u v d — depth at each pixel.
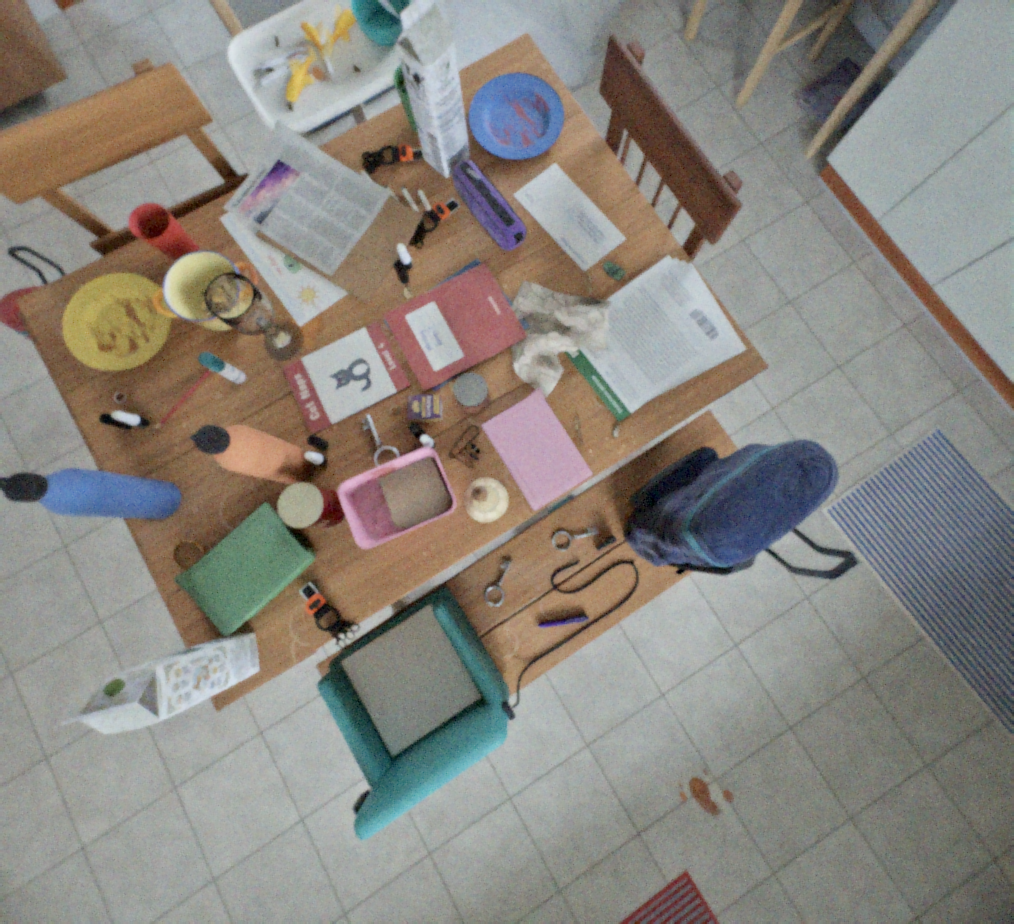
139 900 1.397
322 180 0.907
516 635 1.067
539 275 0.879
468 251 0.888
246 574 0.735
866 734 1.446
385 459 0.827
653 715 1.458
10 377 1.645
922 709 1.456
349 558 0.802
